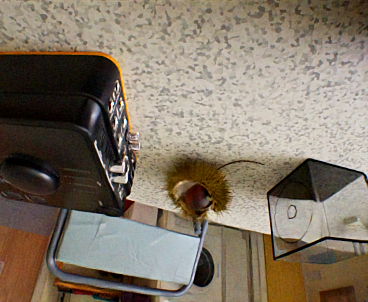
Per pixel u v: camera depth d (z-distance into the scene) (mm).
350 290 1934
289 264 2437
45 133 127
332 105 172
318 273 2298
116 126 161
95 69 139
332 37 131
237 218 353
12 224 2055
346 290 1981
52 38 141
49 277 2001
